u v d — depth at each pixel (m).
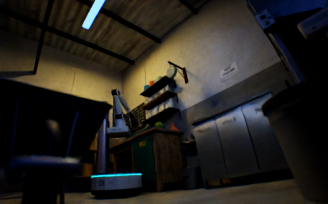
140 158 2.297
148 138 2.264
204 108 2.395
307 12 0.955
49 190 0.311
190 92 2.680
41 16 2.866
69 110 0.707
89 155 3.322
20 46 3.151
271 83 1.740
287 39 1.312
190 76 2.764
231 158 1.452
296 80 1.463
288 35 1.254
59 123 0.672
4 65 2.803
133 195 1.784
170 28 3.487
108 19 3.144
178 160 2.311
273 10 1.122
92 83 4.116
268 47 1.844
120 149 2.792
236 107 1.540
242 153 1.386
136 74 4.247
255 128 1.354
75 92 3.692
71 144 0.697
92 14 2.500
